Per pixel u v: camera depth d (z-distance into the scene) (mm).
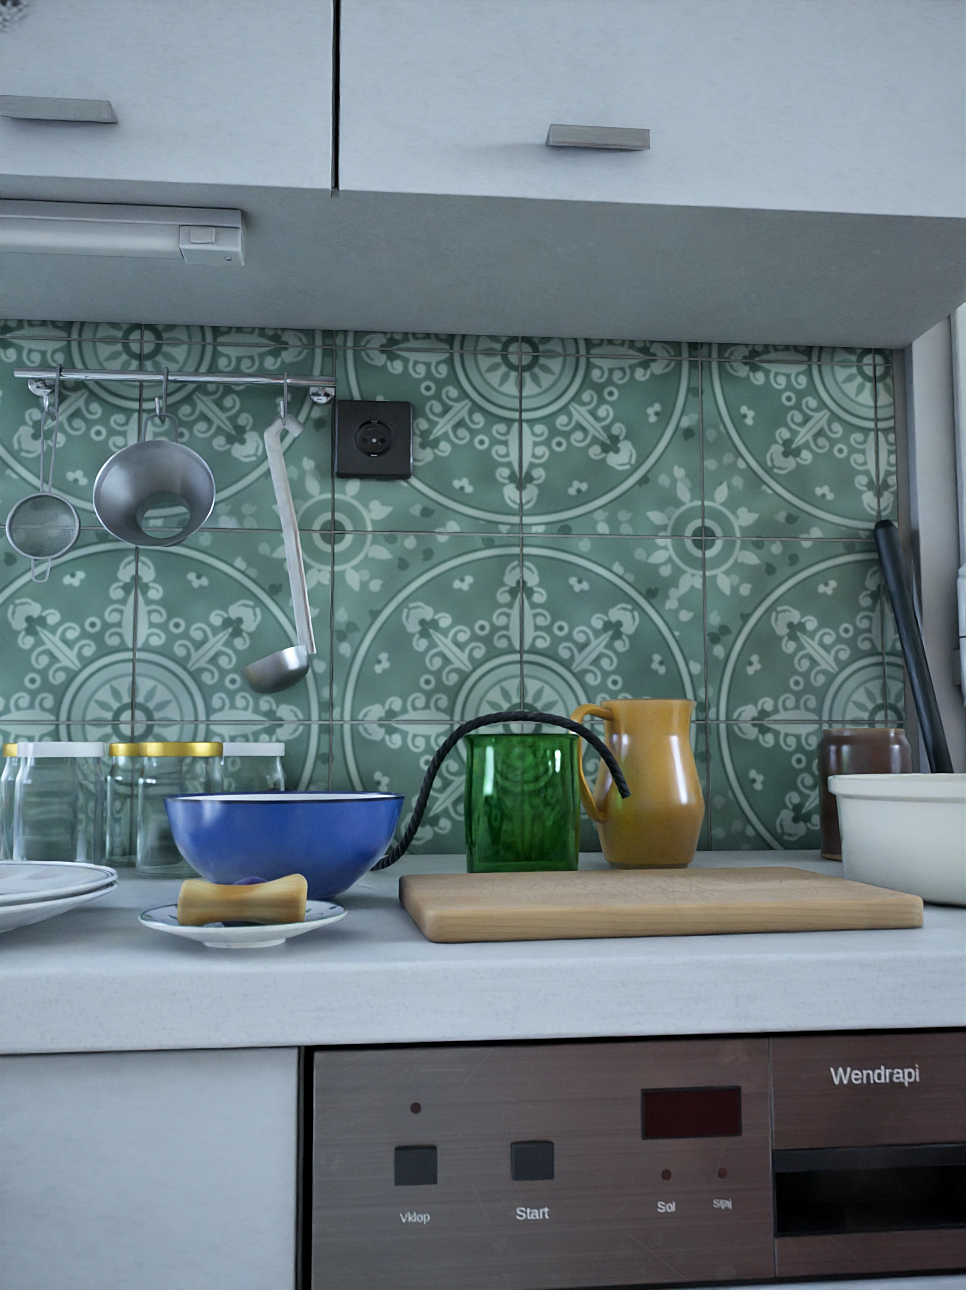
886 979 585
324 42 883
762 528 1224
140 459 1104
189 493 1122
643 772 985
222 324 1175
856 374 1250
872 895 676
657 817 975
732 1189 584
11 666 1132
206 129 867
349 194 881
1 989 542
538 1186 574
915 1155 595
